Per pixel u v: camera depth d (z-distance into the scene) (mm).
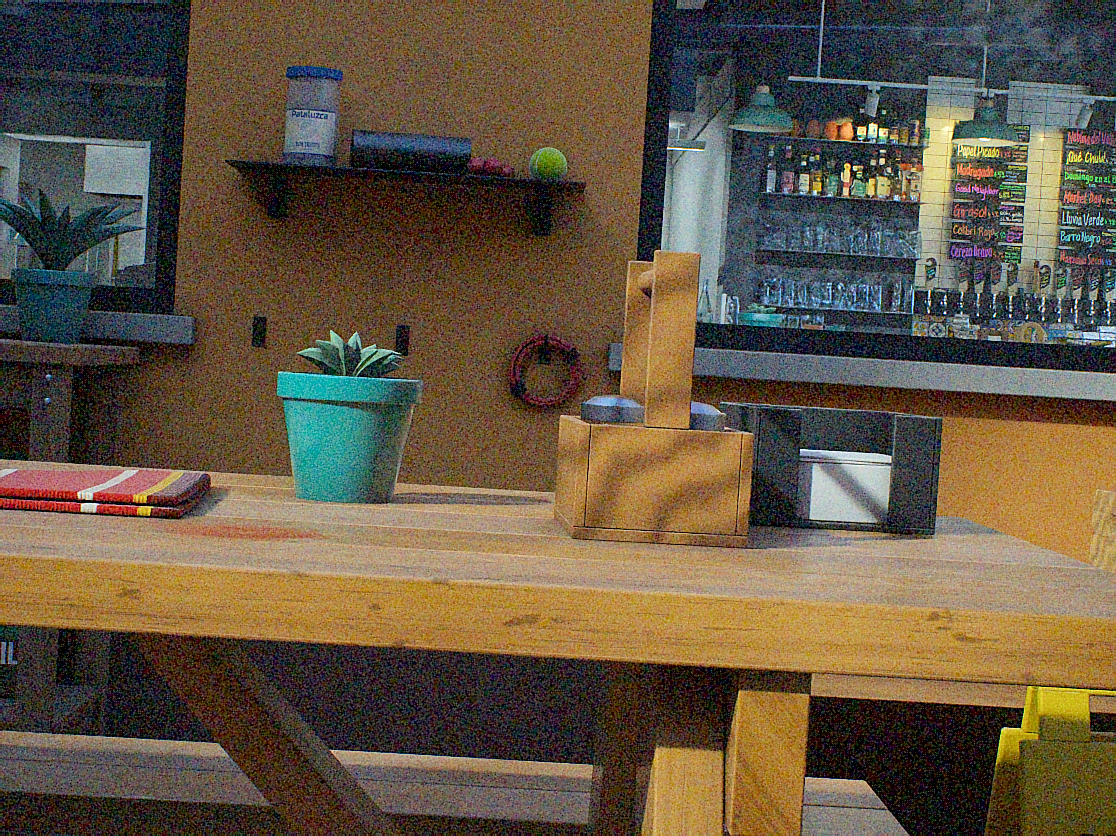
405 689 3636
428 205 3609
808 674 1080
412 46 3600
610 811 1666
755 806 1082
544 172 3521
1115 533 3420
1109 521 3426
